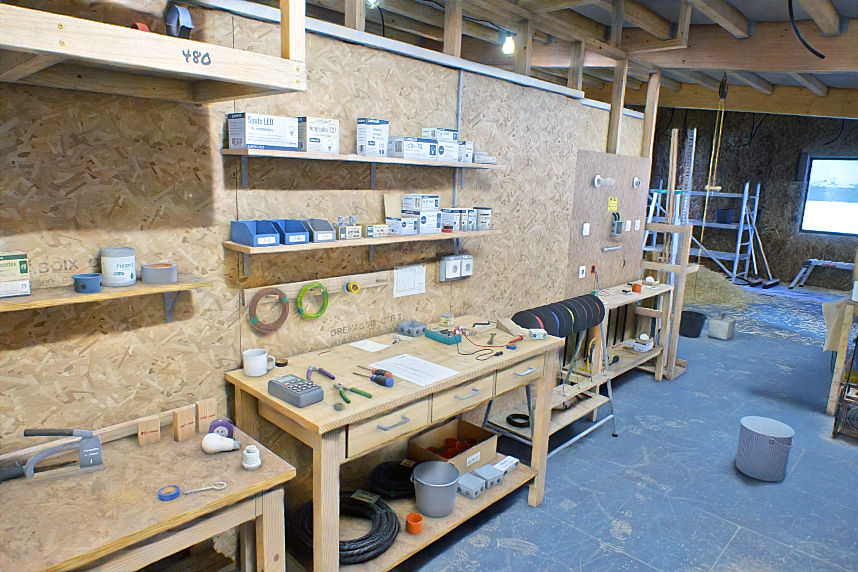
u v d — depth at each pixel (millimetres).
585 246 3883
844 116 6683
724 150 9889
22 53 1163
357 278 2403
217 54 1246
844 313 4108
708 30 4484
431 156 2382
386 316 2595
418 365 2188
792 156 9176
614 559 2388
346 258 2368
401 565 2302
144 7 1655
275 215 2090
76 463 1579
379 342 2464
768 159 9436
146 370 1835
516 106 3055
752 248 9135
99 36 1075
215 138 1877
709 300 7726
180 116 1783
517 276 3330
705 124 10065
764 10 3875
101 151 1636
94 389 1727
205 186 1879
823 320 6918
